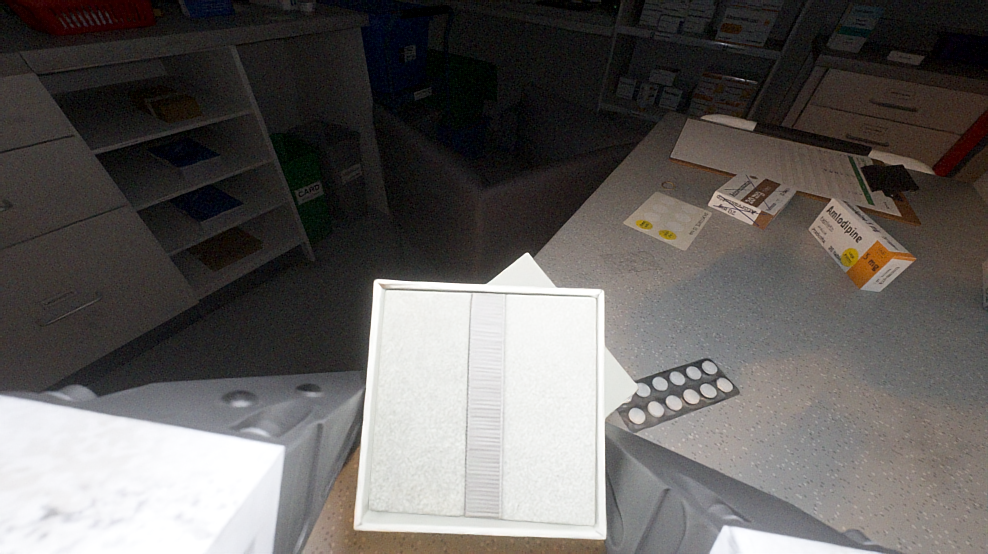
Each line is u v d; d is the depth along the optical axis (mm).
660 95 2011
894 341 317
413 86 1777
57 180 899
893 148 1379
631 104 2043
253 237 1503
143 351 1280
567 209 1039
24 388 1003
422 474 93
